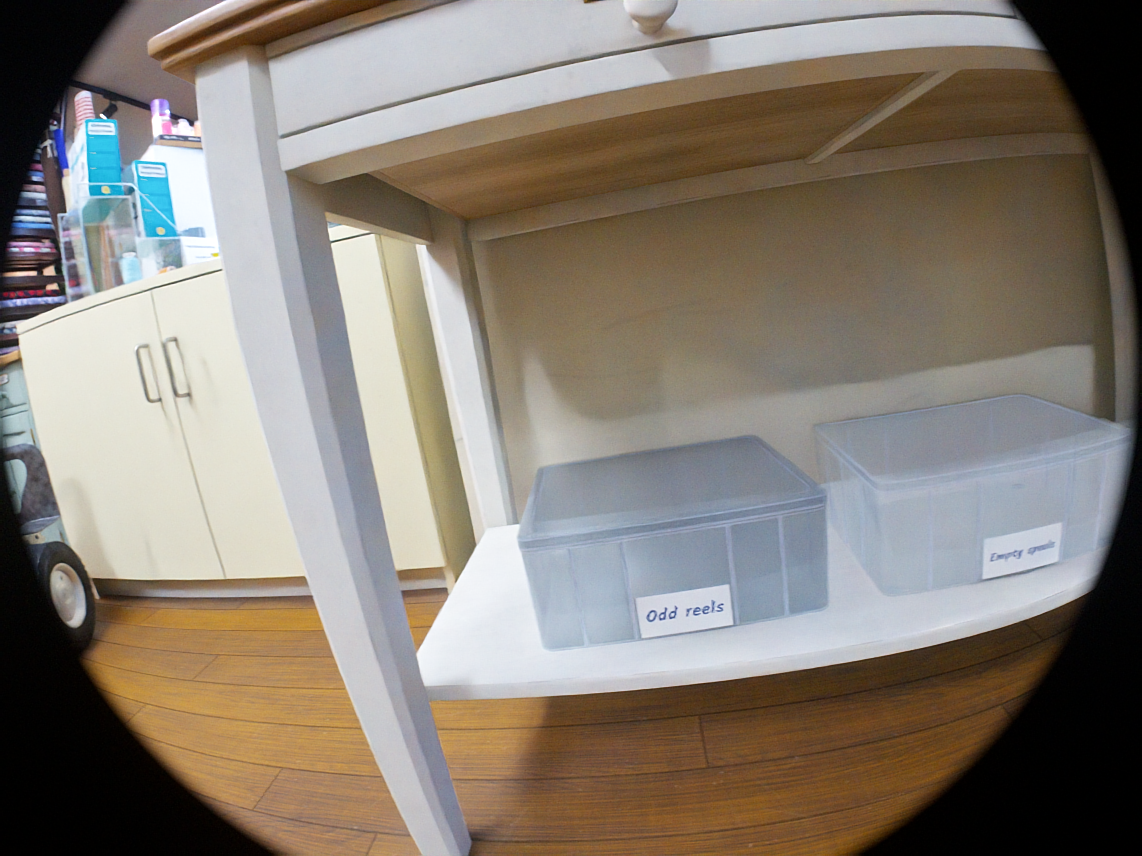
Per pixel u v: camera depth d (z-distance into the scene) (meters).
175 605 1.071
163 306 0.956
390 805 0.516
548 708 0.651
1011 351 0.788
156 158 1.320
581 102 0.322
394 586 0.419
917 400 0.817
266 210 0.338
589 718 0.622
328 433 0.365
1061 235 0.751
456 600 0.610
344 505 0.373
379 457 0.949
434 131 0.327
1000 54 0.294
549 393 0.878
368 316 0.914
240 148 0.334
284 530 0.994
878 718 0.522
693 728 0.575
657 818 0.462
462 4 0.312
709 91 0.334
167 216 1.141
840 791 0.442
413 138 0.332
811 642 0.429
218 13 0.302
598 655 0.470
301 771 0.573
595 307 0.850
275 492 0.984
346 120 0.330
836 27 0.292
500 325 0.870
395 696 0.395
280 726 0.661
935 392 0.812
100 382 0.999
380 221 0.587
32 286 1.694
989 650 0.566
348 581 0.377
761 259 0.813
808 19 0.293
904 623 0.421
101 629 0.956
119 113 2.994
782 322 0.823
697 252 0.822
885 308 0.803
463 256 0.774
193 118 3.433
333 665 0.804
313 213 0.376
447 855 0.422
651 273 0.833
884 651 0.411
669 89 0.321
